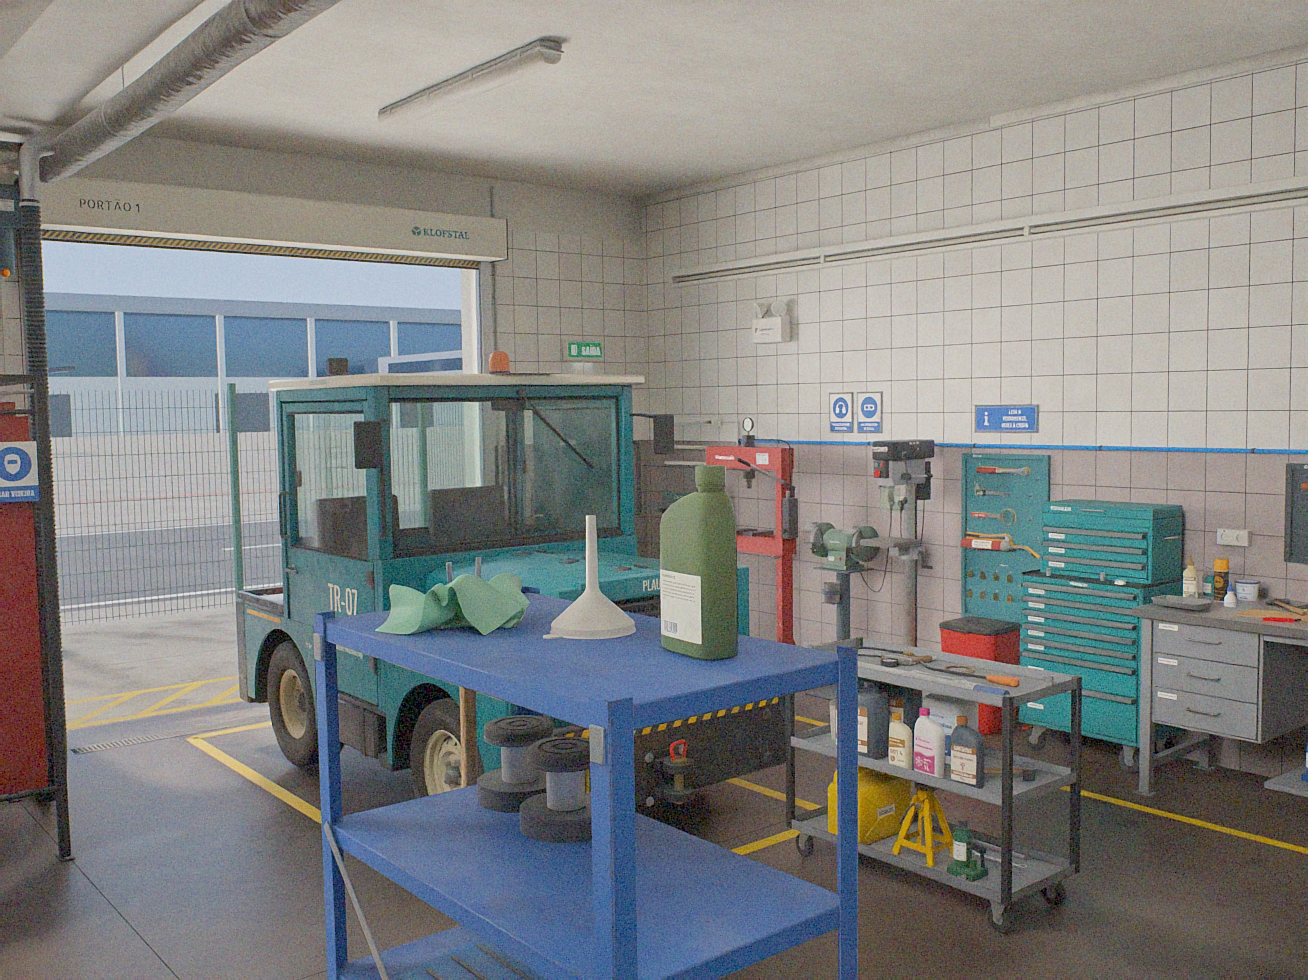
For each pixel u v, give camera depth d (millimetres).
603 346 9084
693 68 5723
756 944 1442
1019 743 6444
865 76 5907
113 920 4358
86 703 7648
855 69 5780
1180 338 6022
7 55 4257
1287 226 5591
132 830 5301
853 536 7391
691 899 1563
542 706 1382
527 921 1503
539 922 1500
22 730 4856
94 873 4808
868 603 7714
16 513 4808
